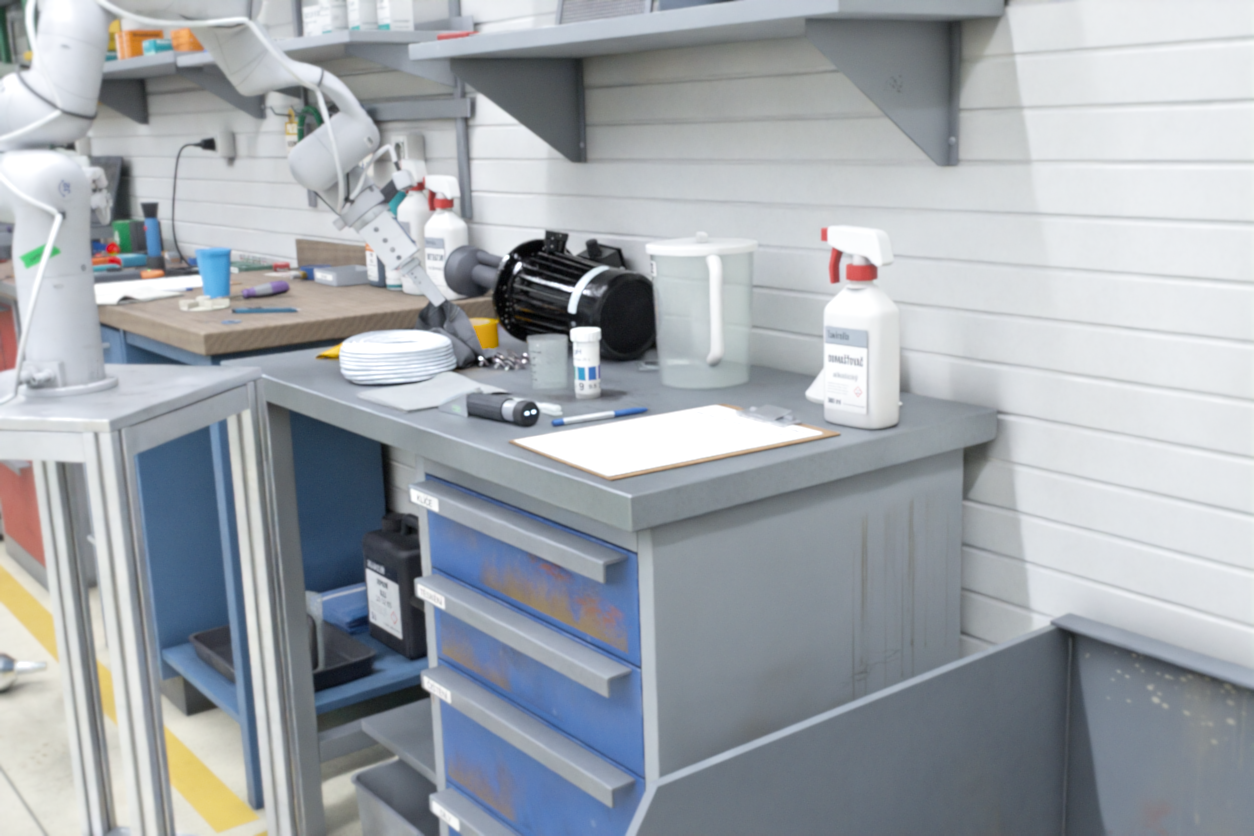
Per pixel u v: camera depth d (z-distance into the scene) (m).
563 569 1.567
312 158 1.981
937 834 1.544
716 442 1.559
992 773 1.591
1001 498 1.739
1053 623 1.630
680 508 1.410
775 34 1.827
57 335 1.776
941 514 1.701
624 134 2.249
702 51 2.062
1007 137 1.646
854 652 1.641
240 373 1.906
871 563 1.635
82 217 1.777
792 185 1.952
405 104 2.786
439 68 2.599
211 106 3.689
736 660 1.522
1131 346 1.555
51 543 2.070
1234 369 1.460
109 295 2.802
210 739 2.823
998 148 1.658
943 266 1.755
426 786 2.477
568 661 1.524
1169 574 1.562
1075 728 1.663
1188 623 1.553
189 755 2.753
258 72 1.909
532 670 1.661
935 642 1.733
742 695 1.536
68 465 2.065
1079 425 1.629
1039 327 1.651
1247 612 1.493
